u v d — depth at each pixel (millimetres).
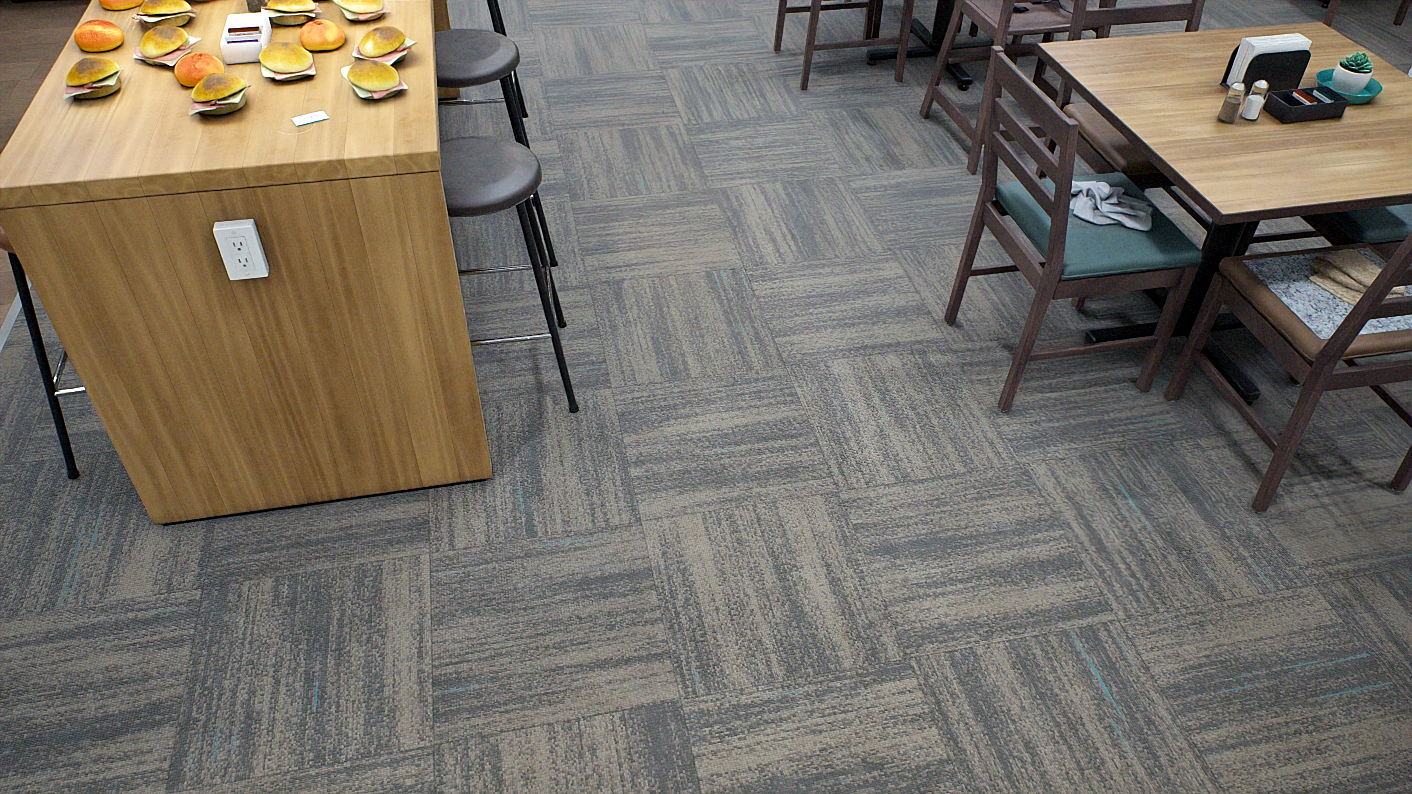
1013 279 3308
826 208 3605
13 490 2542
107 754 2030
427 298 2205
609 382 2892
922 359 2997
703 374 2926
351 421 2378
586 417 2783
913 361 2989
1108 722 2130
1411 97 2646
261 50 2247
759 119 4093
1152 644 2276
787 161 3847
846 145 3949
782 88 4305
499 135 3949
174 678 2160
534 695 2148
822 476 2637
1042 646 2266
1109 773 2046
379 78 2112
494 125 4008
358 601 2316
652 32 4707
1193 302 2989
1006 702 2160
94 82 2100
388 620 2280
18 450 2645
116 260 1996
